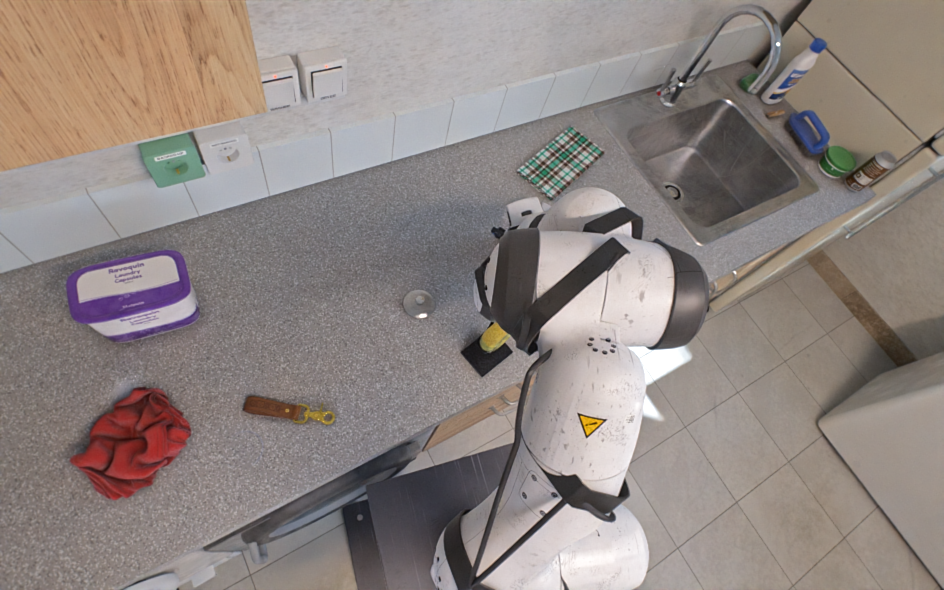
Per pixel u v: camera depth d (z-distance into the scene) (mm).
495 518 541
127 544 812
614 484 478
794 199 1489
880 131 1533
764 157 1612
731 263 1334
